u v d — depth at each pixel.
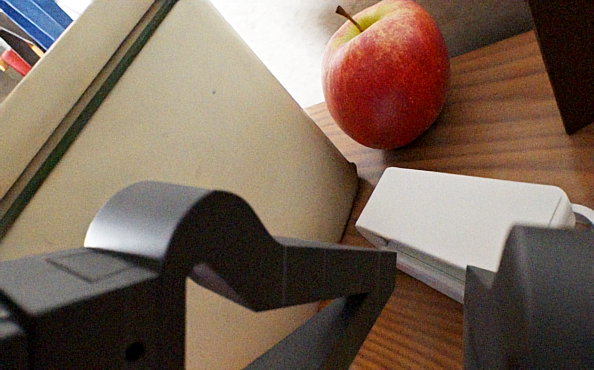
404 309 0.158
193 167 0.147
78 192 0.119
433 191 0.141
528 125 0.160
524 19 0.210
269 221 0.173
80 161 0.120
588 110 0.136
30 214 0.110
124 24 0.128
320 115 0.327
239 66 0.165
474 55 0.212
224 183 0.157
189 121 0.147
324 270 0.064
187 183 0.145
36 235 0.111
